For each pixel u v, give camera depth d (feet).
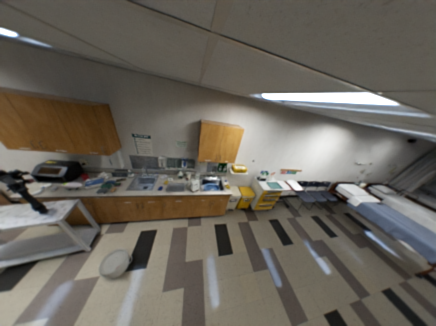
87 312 4.367
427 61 0.648
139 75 4.955
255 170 9.498
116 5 0.735
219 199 7.692
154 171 7.659
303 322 5.138
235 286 5.742
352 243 9.136
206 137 5.986
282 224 9.471
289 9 0.510
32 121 4.323
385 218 9.182
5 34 2.832
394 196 12.922
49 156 6.026
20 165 6.002
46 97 4.238
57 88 4.702
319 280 6.605
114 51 2.034
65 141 4.884
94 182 5.953
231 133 6.128
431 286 7.443
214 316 4.831
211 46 1.011
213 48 1.042
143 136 6.357
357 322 5.445
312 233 9.254
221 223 8.545
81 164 6.564
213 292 5.425
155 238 6.910
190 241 7.120
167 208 7.203
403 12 0.424
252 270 6.432
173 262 6.101
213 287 5.568
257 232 8.455
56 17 1.115
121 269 5.220
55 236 5.529
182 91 5.562
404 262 8.548
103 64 4.576
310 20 0.543
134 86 5.124
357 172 12.693
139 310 4.619
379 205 10.491
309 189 12.754
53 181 5.786
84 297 4.644
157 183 7.042
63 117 4.431
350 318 5.516
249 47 0.888
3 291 4.424
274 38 0.733
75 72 4.552
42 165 5.550
